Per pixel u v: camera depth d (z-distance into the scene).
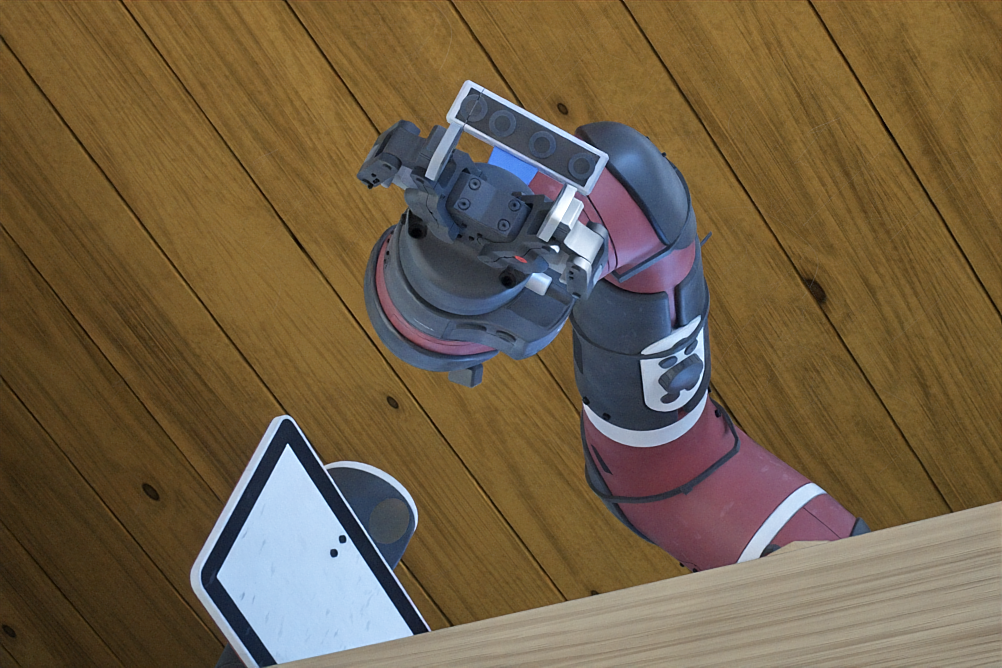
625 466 1.931
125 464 2.941
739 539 1.923
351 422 2.796
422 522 2.857
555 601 2.873
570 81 2.446
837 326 2.529
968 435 2.564
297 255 2.674
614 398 1.838
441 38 2.459
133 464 2.937
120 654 3.153
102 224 2.727
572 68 2.437
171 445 2.900
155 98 2.603
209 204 2.667
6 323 2.860
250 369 2.794
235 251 2.696
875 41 2.324
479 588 2.895
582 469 2.740
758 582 0.873
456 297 1.454
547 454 2.742
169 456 2.911
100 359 2.850
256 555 1.770
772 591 0.865
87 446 2.941
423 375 2.724
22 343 2.871
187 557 3.006
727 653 0.851
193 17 2.528
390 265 1.518
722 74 2.392
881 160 2.399
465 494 2.812
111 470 2.954
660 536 1.964
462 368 1.619
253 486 1.782
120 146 2.655
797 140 2.412
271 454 1.806
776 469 1.954
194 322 2.773
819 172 2.427
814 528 1.920
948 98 2.338
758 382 2.600
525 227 1.400
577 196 1.615
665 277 1.708
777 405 2.611
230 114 2.588
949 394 2.540
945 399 2.545
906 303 2.489
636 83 2.426
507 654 0.917
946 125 2.355
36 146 2.688
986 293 2.460
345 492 1.890
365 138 2.557
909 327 2.505
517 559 2.850
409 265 1.470
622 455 1.919
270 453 1.806
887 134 2.381
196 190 2.661
